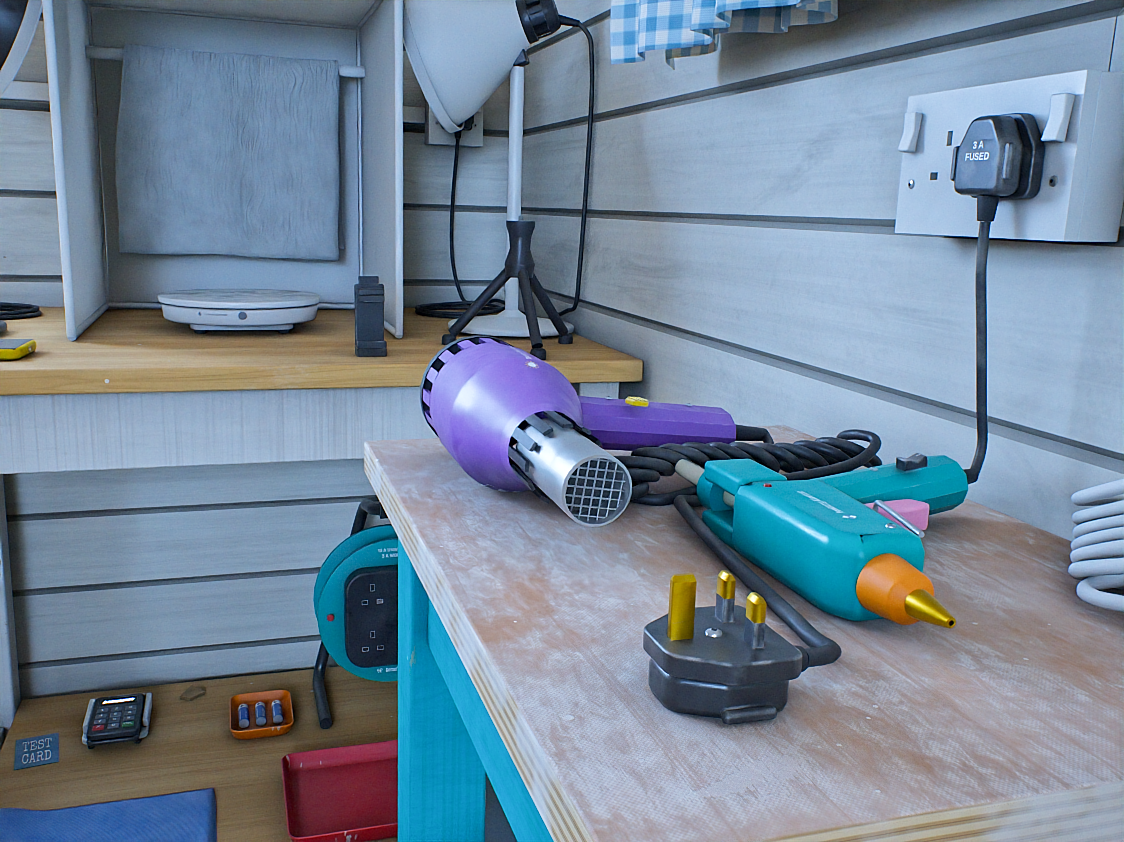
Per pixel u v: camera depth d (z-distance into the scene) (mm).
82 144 1314
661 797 300
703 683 343
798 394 873
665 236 1125
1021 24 624
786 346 889
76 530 1594
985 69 649
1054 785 314
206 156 1428
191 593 1667
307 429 1104
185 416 1064
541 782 325
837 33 802
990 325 651
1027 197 563
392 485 620
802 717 350
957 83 674
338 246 1559
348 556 1538
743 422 968
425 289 1678
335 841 1243
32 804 1321
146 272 1510
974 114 608
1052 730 347
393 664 1562
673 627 350
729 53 971
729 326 988
